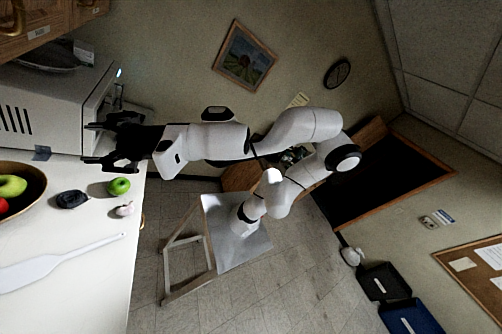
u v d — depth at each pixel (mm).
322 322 1674
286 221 2501
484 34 801
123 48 863
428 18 939
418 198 2320
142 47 888
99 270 477
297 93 1537
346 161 429
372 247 2620
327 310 1809
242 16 938
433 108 1850
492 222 1832
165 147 261
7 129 504
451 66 1127
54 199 529
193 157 309
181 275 1272
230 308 1305
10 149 554
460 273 1927
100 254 501
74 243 486
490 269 1783
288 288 1723
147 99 1104
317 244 2543
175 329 1054
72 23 459
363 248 2709
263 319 1384
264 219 2252
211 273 662
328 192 4452
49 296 400
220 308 1267
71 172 609
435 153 2272
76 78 592
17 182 459
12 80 451
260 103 1473
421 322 1916
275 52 1165
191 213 902
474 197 1955
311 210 3196
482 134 1594
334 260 2507
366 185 5323
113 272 490
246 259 735
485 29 779
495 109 1183
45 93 480
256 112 1539
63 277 431
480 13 737
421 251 2204
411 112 2457
